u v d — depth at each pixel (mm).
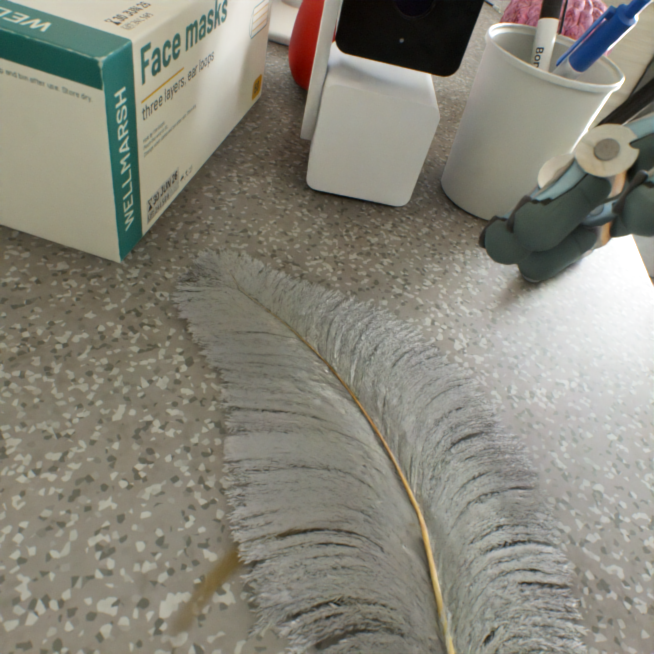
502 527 184
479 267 282
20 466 164
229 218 266
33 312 204
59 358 193
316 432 190
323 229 276
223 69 276
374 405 208
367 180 290
